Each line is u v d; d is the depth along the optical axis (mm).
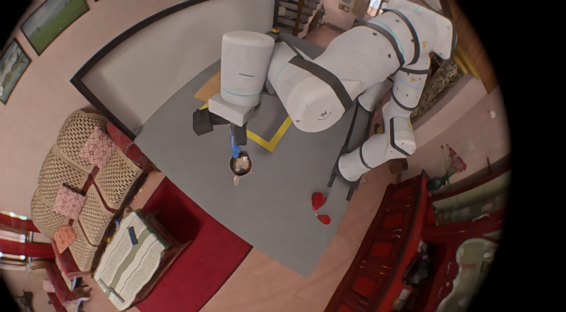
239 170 594
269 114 848
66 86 666
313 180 707
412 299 365
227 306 1105
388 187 1430
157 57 644
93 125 1001
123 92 601
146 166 1375
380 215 1278
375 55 126
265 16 1067
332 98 176
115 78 509
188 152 774
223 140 793
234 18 847
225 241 1364
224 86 288
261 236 624
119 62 472
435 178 676
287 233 624
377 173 1557
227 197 690
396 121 334
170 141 802
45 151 670
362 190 1493
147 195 1535
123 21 781
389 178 1522
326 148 766
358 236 1305
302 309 1051
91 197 1099
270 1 927
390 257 742
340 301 914
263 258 1300
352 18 2744
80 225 980
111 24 692
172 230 1398
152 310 1013
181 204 1497
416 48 80
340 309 826
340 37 150
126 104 663
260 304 1110
